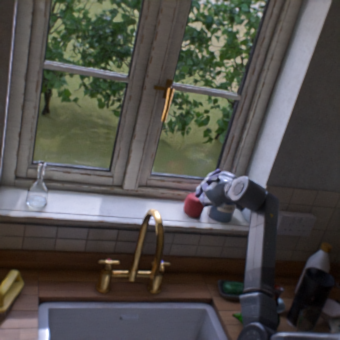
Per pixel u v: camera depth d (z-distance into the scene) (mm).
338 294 1891
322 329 1670
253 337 1110
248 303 1195
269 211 1336
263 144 1748
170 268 1748
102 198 1703
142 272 1601
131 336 1624
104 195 1727
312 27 1530
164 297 1625
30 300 1468
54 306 1495
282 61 1681
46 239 1575
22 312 1416
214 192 1452
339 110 1641
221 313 1618
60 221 1528
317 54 1523
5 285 1381
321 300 1578
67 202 1622
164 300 1631
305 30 1566
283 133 1627
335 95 1609
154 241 1689
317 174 1745
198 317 1664
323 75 1563
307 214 1792
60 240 1591
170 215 1705
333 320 1619
